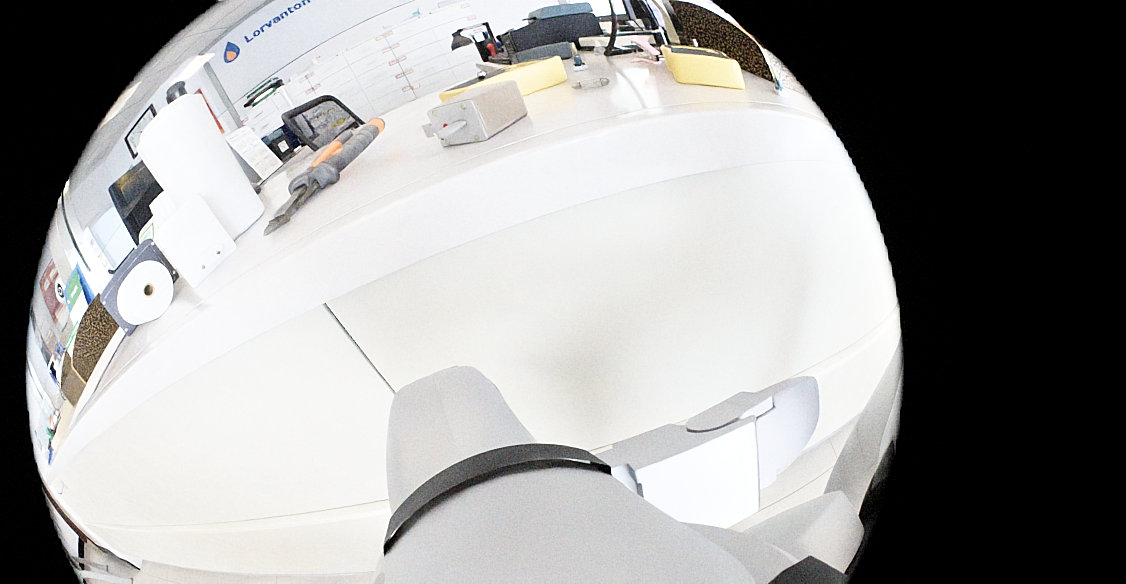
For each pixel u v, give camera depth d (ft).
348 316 0.915
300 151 4.127
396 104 10.175
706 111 0.494
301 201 0.949
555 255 0.823
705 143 0.539
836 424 1.538
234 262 0.929
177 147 0.869
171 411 1.150
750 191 0.675
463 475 0.192
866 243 0.680
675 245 0.801
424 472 0.257
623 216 0.752
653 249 0.811
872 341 1.004
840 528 0.255
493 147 0.655
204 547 2.268
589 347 1.031
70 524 4.976
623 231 0.779
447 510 0.170
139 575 3.919
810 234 0.731
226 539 2.046
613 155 0.578
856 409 1.472
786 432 0.262
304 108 3.043
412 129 1.159
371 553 2.087
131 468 1.501
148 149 0.809
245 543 2.067
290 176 1.778
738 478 0.246
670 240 0.791
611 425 1.311
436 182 0.625
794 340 1.046
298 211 0.963
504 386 1.128
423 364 1.046
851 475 0.672
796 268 0.824
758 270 0.841
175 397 1.096
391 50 8.785
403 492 0.255
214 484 1.555
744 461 0.244
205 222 0.955
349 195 0.818
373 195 0.728
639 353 1.057
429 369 1.061
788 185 0.638
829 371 1.127
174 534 2.136
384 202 0.661
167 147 0.844
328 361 1.019
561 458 0.189
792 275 0.844
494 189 0.628
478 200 0.642
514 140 0.644
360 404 1.155
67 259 1.415
